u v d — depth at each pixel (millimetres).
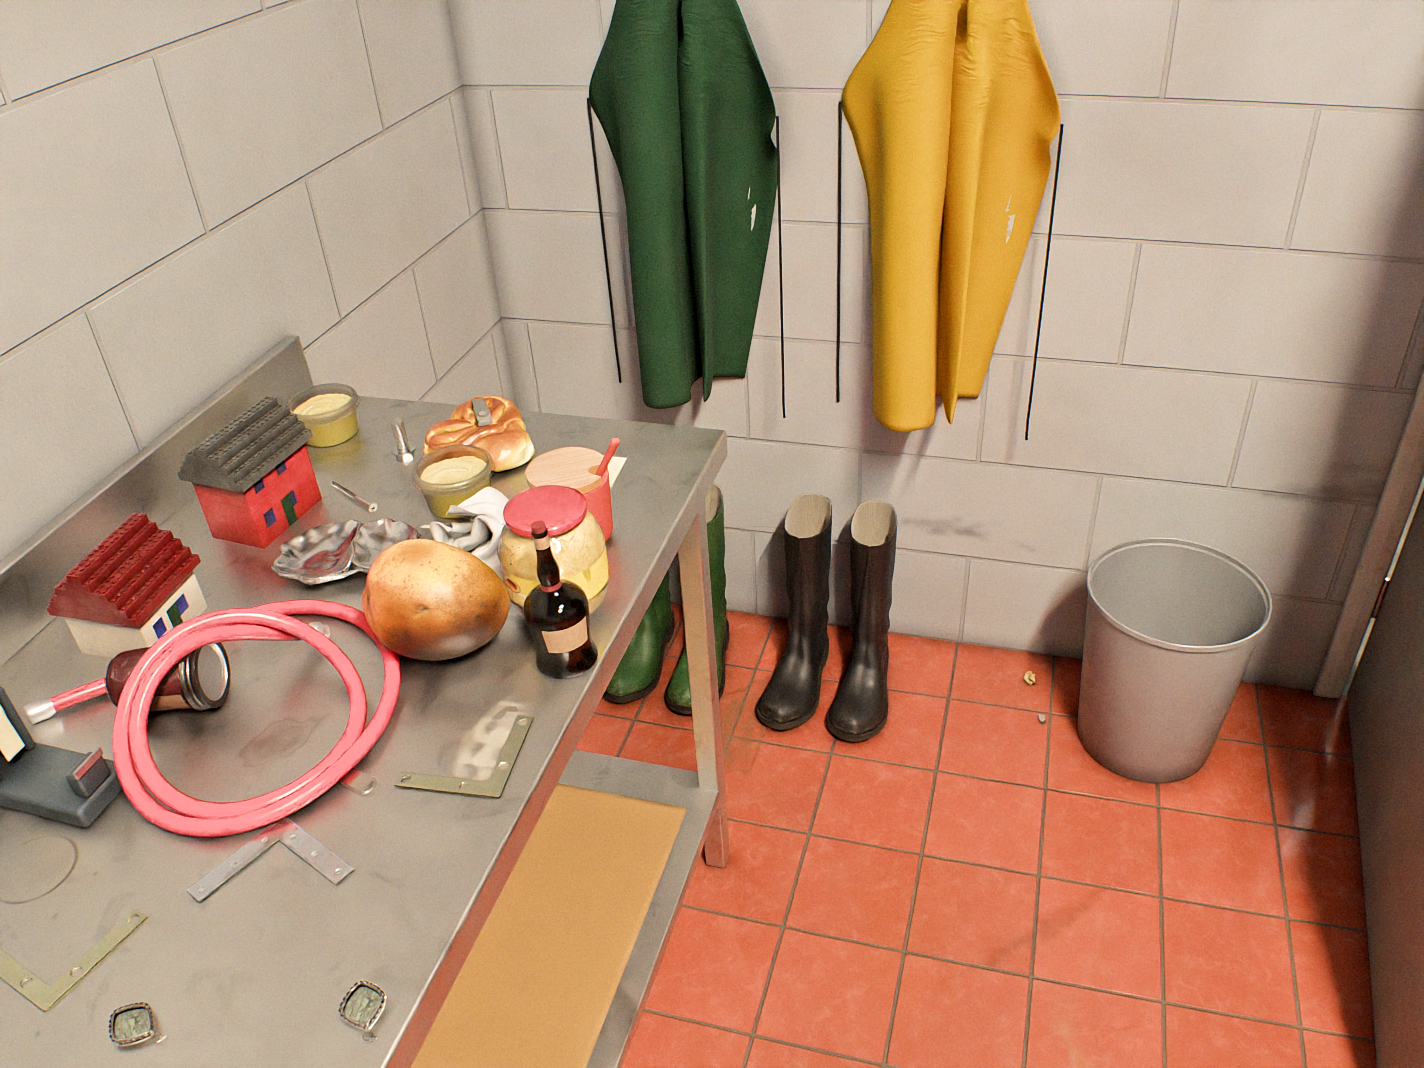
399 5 1734
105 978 835
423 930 860
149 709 999
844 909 1842
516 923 1622
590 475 1212
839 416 2129
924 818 1988
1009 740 2128
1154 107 1657
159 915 882
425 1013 819
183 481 1384
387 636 1070
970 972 1731
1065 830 1945
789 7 1724
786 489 2263
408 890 891
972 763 2086
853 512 2249
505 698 1069
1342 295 1733
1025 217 1808
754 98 1807
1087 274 1835
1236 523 2019
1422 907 1496
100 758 966
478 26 1882
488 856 916
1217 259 1760
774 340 2074
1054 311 1889
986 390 2010
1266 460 1932
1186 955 1727
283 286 1556
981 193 1779
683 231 1937
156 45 1270
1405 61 1521
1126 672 1886
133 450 1322
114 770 985
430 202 1903
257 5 1424
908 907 1837
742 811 2027
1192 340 1848
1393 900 1626
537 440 1468
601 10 1809
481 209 2080
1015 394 1999
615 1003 1508
